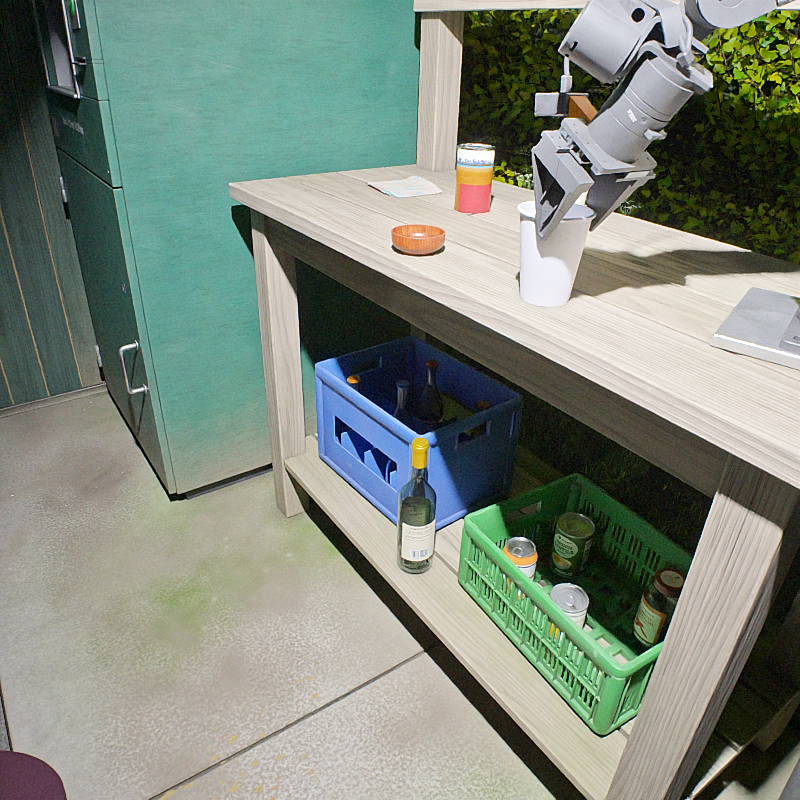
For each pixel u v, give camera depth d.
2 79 1.786
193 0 1.244
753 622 0.643
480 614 1.212
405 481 1.341
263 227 1.341
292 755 1.152
